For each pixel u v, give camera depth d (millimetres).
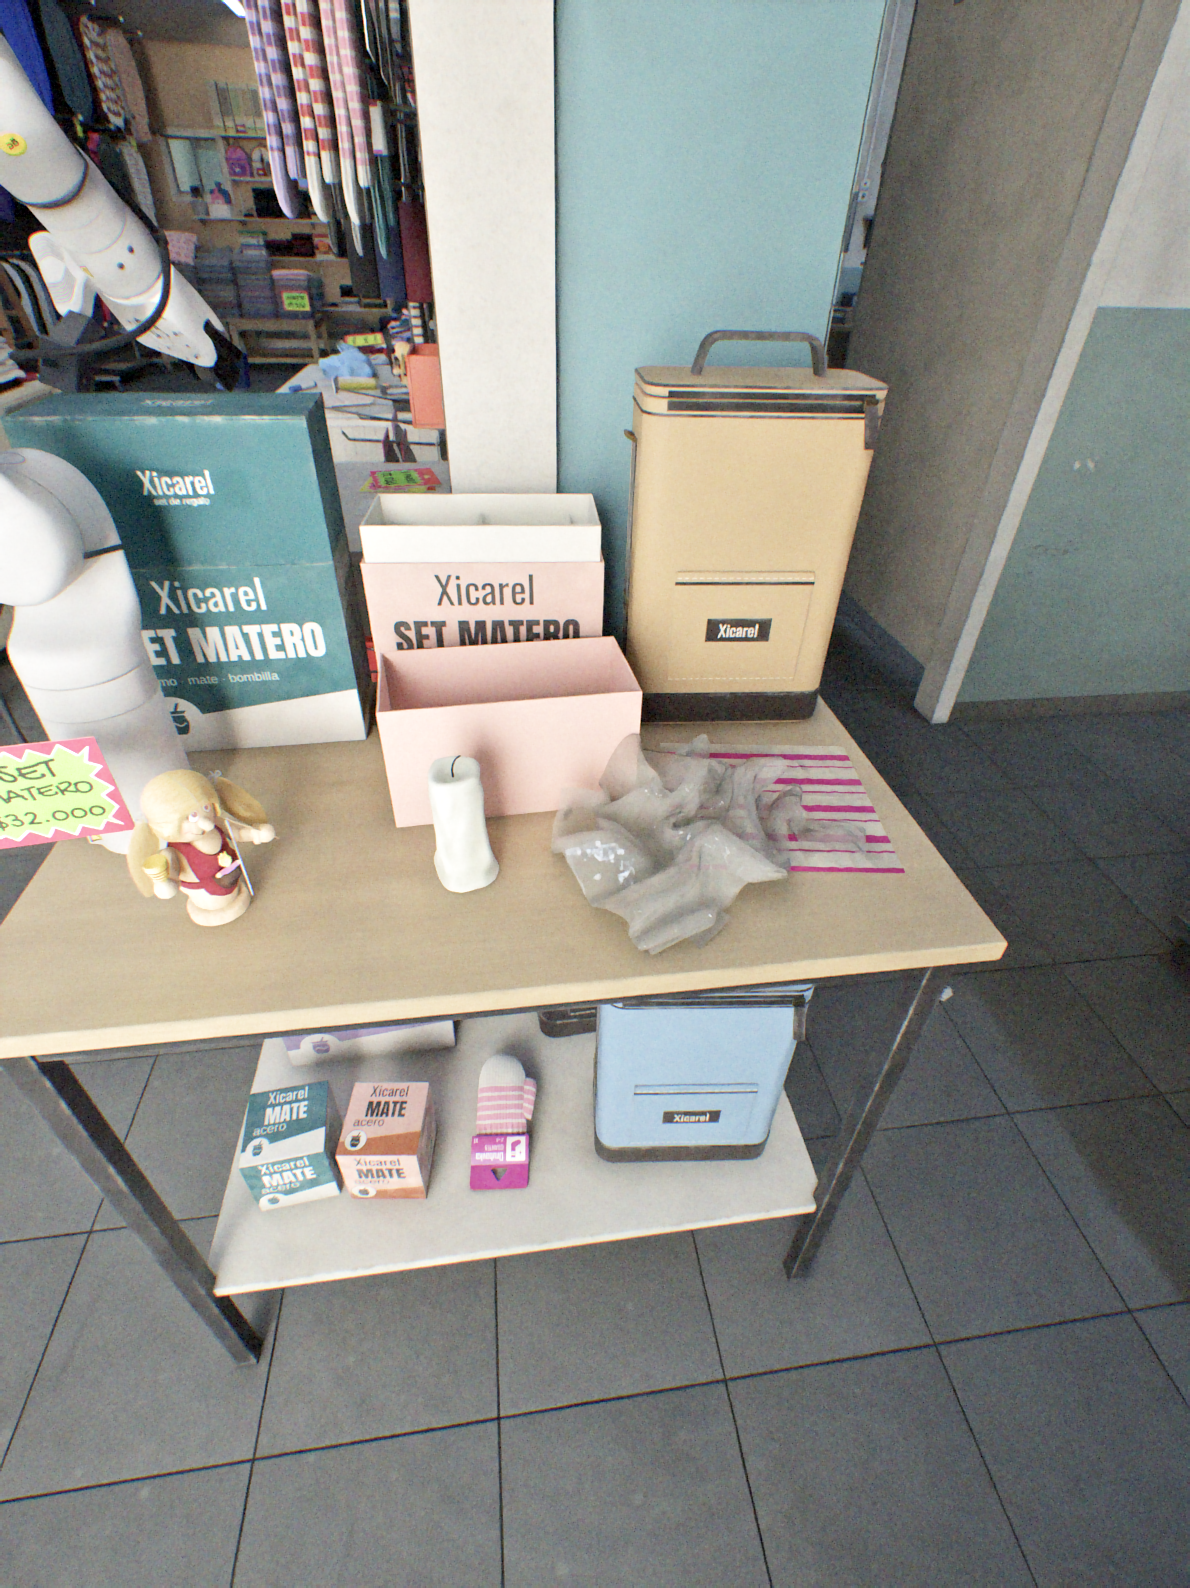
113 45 6634
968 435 2113
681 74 679
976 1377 991
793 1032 787
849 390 676
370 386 2398
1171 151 1541
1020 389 1871
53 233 664
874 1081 775
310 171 713
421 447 2152
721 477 715
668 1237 1120
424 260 1140
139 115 7076
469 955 593
